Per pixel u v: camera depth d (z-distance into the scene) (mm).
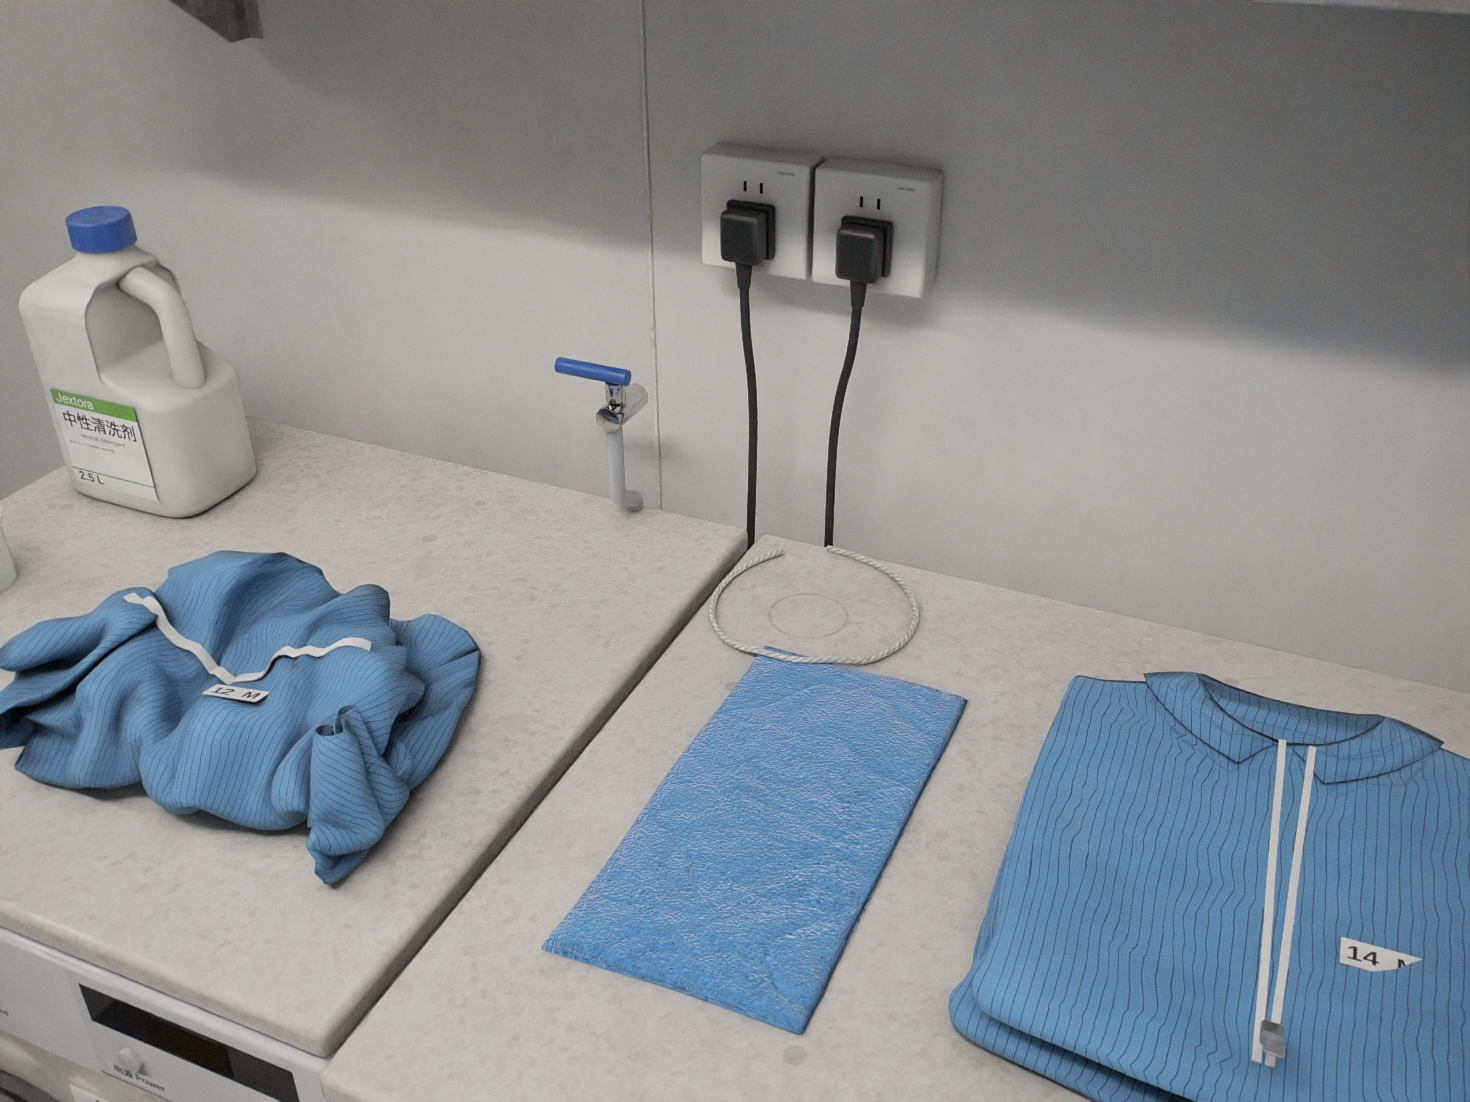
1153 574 1083
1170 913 730
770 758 890
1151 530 1065
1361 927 722
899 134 993
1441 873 751
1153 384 1007
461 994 741
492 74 1104
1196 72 894
